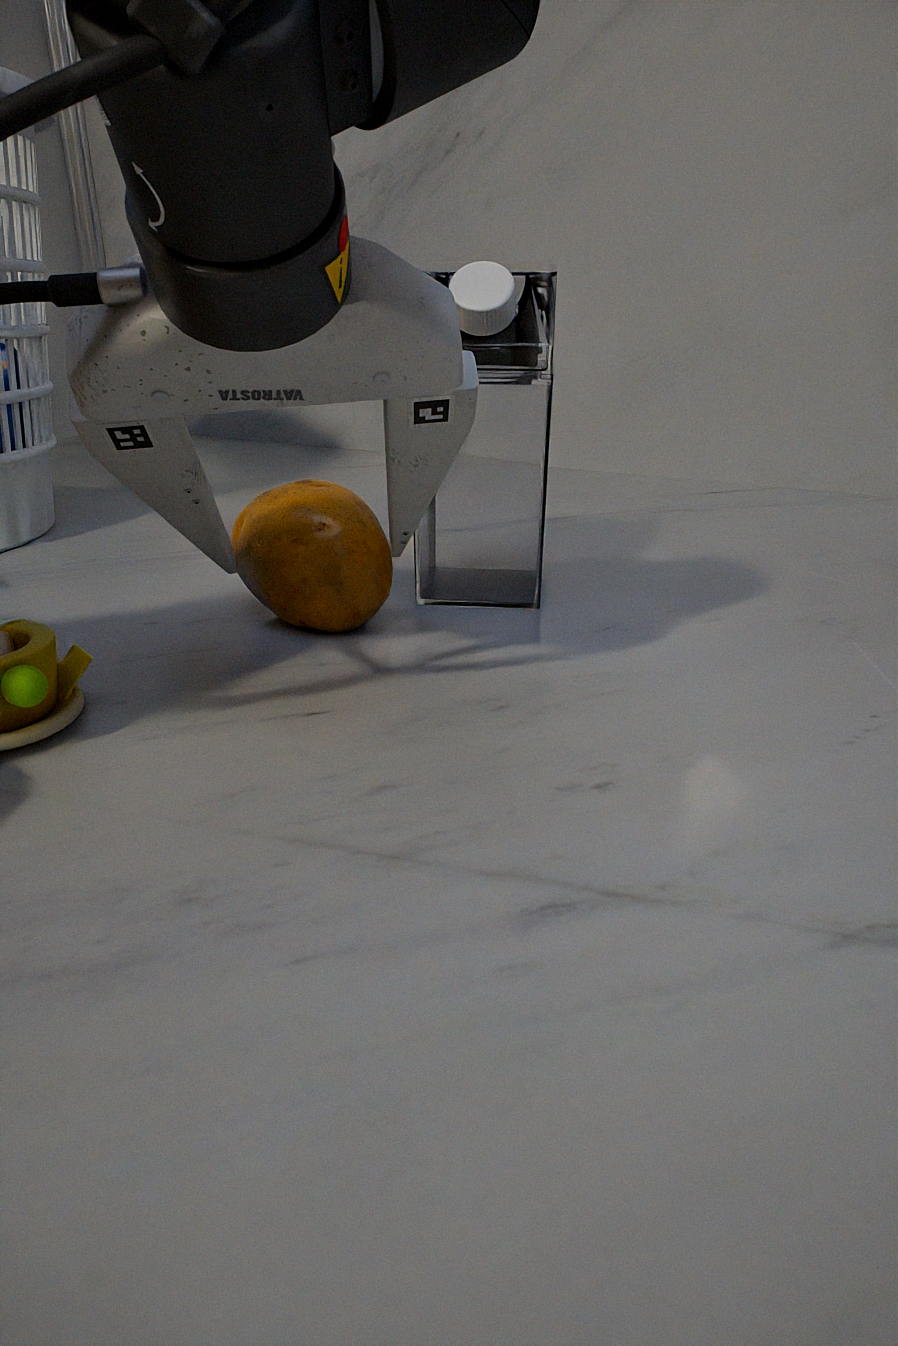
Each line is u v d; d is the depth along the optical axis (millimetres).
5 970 222
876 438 733
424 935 235
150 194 219
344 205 246
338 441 969
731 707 365
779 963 225
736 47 679
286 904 246
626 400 814
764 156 697
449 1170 172
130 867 262
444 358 297
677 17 689
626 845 273
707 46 687
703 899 249
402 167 828
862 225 685
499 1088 190
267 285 239
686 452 806
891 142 658
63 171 974
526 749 330
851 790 304
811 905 247
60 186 974
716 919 241
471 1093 188
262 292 241
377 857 267
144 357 277
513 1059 197
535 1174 171
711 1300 150
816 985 218
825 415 744
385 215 852
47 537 614
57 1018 208
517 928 237
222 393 297
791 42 663
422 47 212
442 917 241
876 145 663
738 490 767
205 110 194
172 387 291
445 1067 195
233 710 361
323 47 206
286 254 238
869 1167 173
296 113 206
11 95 178
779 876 259
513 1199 166
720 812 291
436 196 824
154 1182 169
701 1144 177
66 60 932
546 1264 155
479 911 244
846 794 301
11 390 551
